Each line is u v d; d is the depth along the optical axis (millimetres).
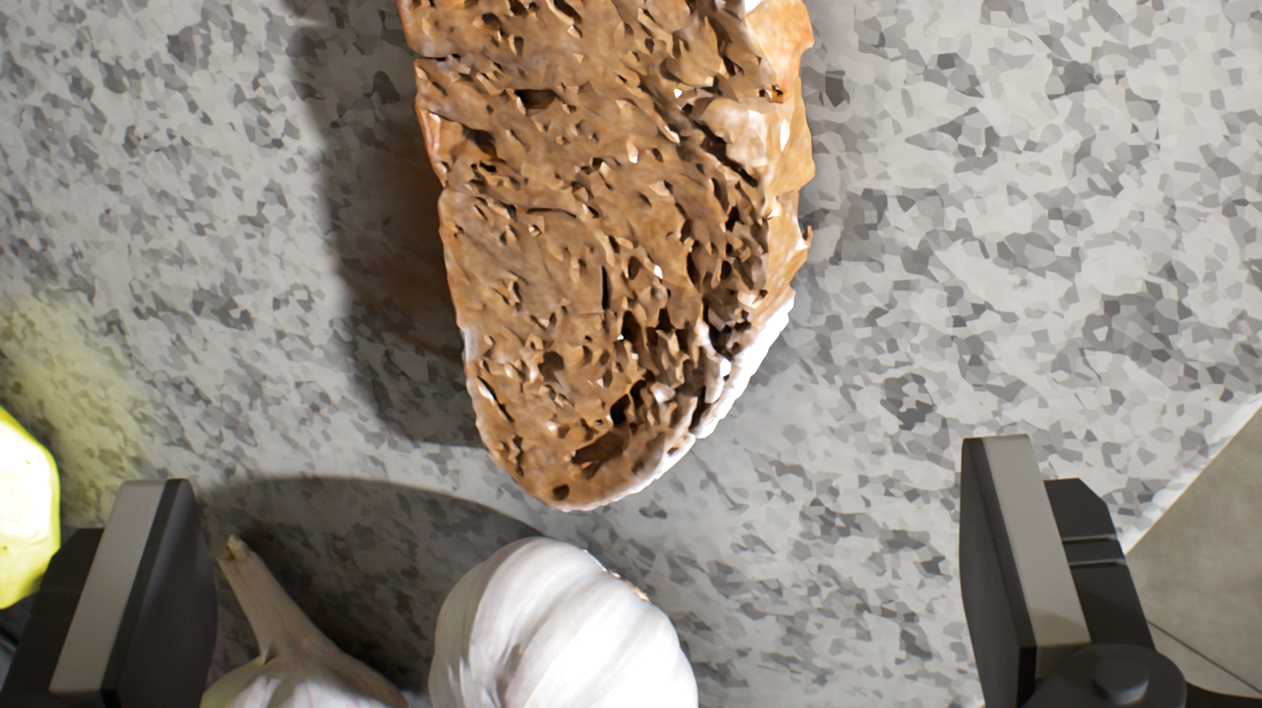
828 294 338
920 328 333
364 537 435
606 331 349
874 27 306
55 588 197
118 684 177
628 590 386
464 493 411
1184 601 1487
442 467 409
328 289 396
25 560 466
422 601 438
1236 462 1396
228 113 382
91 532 205
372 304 391
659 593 400
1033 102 300
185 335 426
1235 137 287
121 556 195
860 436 352
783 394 355
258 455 437
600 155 325
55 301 443
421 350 393
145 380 442
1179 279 304
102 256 425
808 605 382
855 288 334
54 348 453
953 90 305
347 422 416
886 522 360
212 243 405
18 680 183
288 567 456
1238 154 288
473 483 407
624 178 326
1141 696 168
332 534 440
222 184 394
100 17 385
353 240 384
